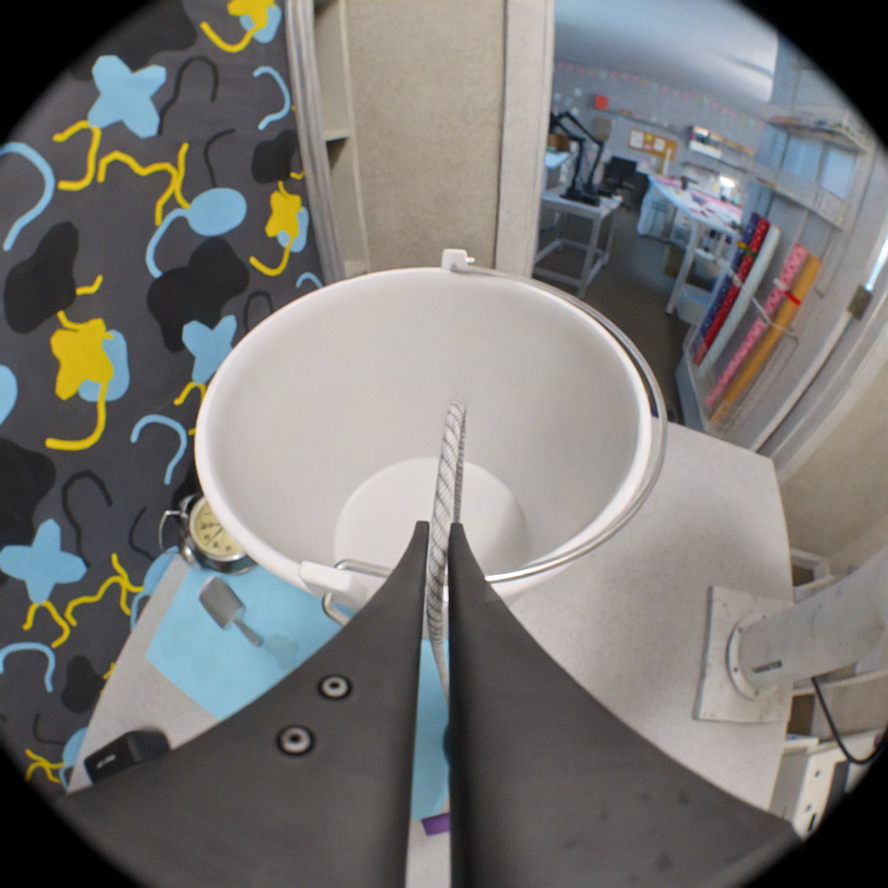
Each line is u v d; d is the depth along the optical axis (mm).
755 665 263
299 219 471
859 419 526
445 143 558
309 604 393
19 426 175
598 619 377
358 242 781
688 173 3694
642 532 447
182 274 323
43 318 175
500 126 498
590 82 3211
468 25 336
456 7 306
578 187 1854
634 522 457
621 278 2576
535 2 261
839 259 461
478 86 441
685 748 256
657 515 462
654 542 436
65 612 234
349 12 332
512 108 452
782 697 250
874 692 360
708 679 296
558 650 358
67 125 98
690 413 1480
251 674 331
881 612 119
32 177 97
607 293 2369
